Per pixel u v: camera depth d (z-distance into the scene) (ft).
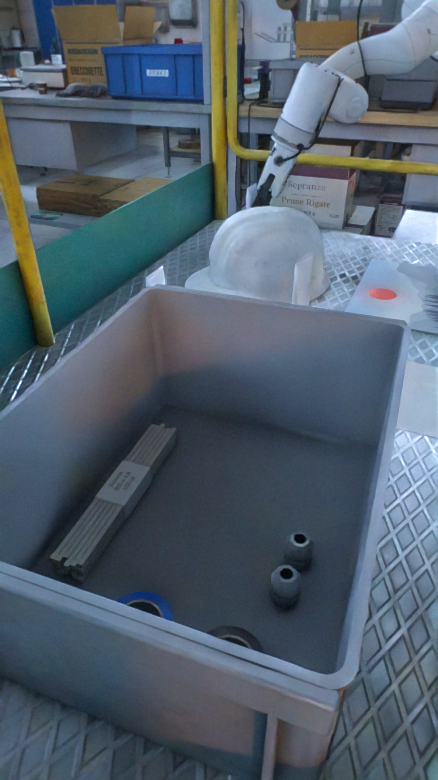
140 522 1.756
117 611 0.903
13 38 21.161
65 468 1.677
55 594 0.931
